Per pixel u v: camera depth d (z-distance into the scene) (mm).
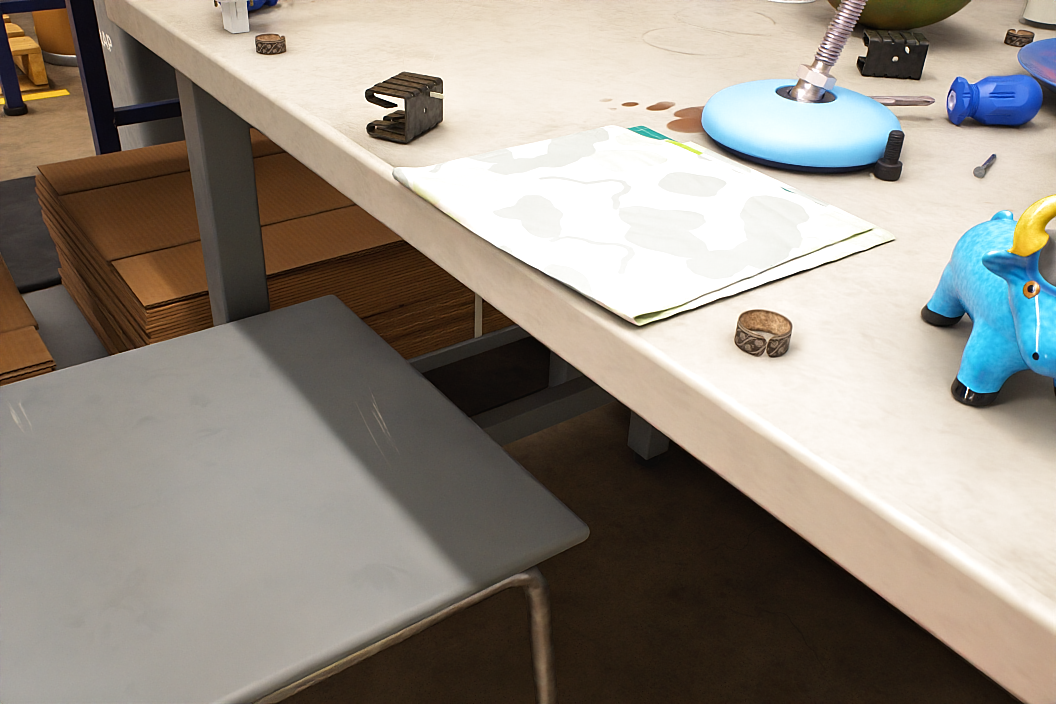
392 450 766
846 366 350
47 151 2453
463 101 584
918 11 710
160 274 1145
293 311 941
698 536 1355
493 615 1220
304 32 701
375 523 695
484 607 1230
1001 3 873
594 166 489
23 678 572
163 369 849
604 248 411
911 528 280
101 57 1802
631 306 365
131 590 633
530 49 686
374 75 621
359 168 509
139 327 1127
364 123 545
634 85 624
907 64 653
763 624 1224
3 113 2666
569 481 1445
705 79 641
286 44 673
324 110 561
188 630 607
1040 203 294
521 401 1282
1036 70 633
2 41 2565
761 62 681
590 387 1316
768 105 517
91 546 665
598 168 487
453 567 661
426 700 1109
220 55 645
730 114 520
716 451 340
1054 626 251
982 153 542
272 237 1237
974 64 698
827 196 482
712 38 731
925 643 1208
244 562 658
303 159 567
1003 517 284
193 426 782
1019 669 263
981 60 708
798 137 497
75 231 1273
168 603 625
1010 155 541
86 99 1844
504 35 715
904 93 632
